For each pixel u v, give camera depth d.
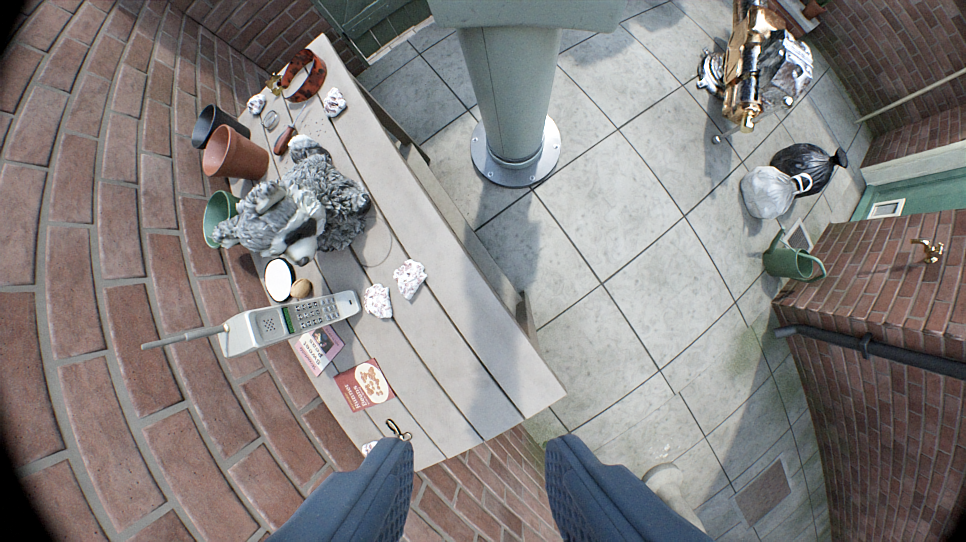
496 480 0.620
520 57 0.428
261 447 0.231
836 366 0.633
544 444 1.030
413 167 0.939
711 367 0.980
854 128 0.915
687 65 1.072
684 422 0.973
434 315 0.359
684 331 1.008
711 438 0.946
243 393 0.259
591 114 1.105
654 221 1.052
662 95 1.079
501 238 1.111
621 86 1.100
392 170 0.379
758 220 0.995
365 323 0.369
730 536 0.845
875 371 0.427
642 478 0.966
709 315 0.999
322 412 0.363
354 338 0.369
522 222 1.107
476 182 1.137
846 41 0.725
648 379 1.012
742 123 0.799
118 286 0.149
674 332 1.013
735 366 0.964
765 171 0.847
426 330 0.359
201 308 0.266
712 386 0.972
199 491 0.125
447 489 0.462
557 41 0.434
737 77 0.807
